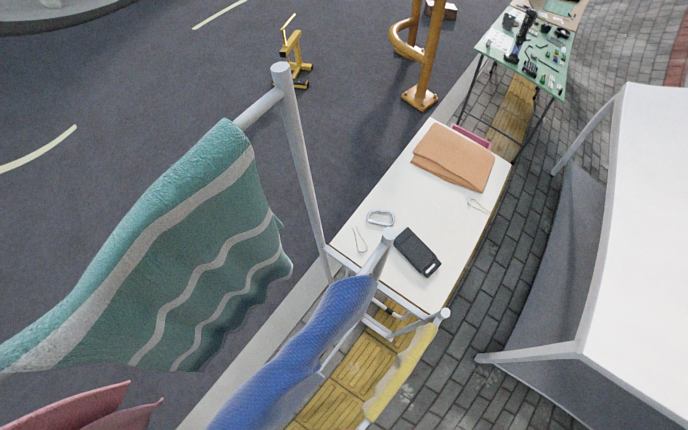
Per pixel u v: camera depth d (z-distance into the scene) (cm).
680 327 54.7
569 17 169.9
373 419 46.8
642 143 85.1
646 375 50.1
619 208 71.4
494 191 111.5
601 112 117.8
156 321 30.1
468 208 108.3
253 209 34.7
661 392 48.9
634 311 56.3
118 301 23.0
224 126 26.8
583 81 244.0
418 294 94.1
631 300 57.6
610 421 91.1
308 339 37.8
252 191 32.9
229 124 27.0
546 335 110.6
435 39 163.0
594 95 232.1
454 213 107.5
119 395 34.0
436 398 122.4
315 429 117.5
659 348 52.5
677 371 50.7
